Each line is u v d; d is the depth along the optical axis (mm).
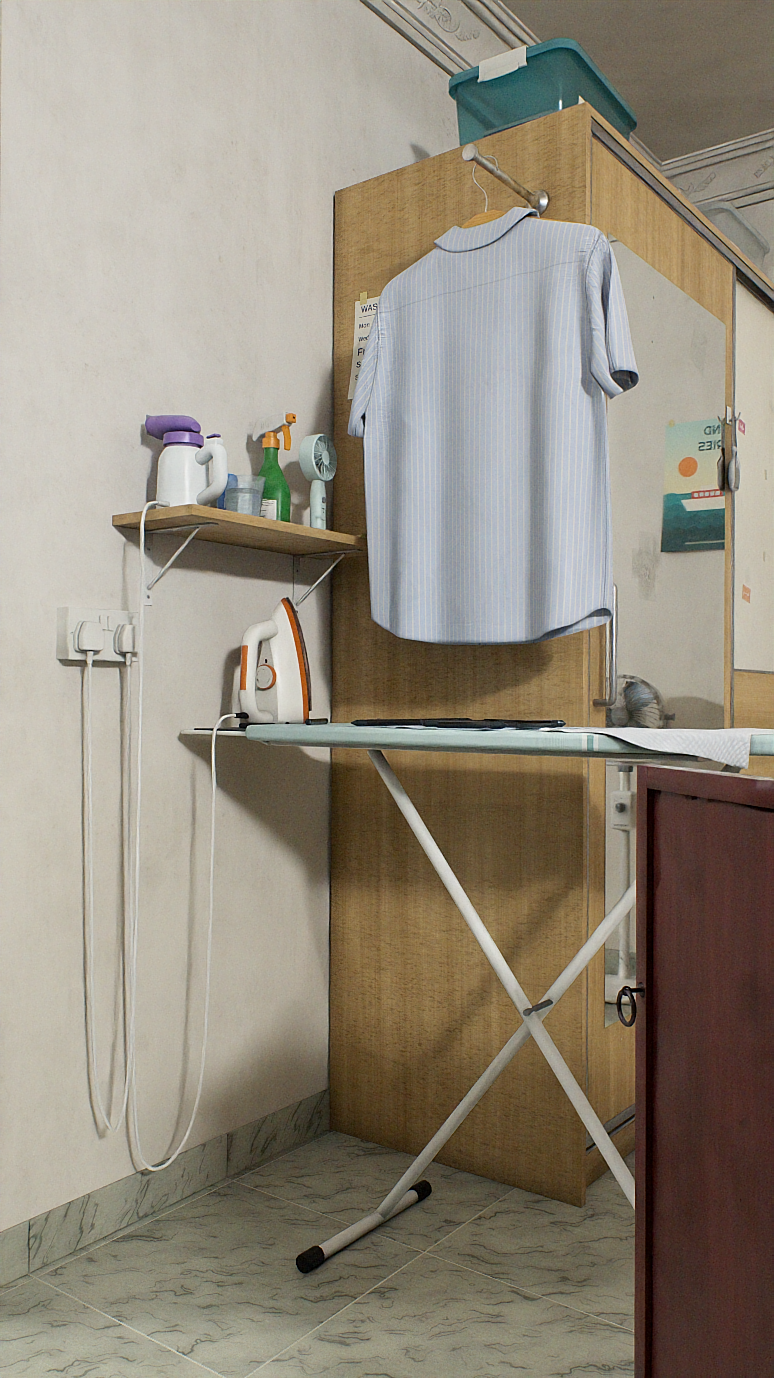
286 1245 1852
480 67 2295
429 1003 2198
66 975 1821
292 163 2267
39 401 1777
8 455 1731
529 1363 1527
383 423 2036
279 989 2239
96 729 1869
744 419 2787
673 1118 1074
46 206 1787
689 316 2422
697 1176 1031
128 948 1925
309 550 2194
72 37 1828
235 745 2136
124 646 1843
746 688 2802
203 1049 1913
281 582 2242
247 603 2162
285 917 2253
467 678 2149
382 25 2513
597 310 1747
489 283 1881
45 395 1786
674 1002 1073
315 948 2329
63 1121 1816
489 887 2116
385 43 2522
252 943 2175
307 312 2305
